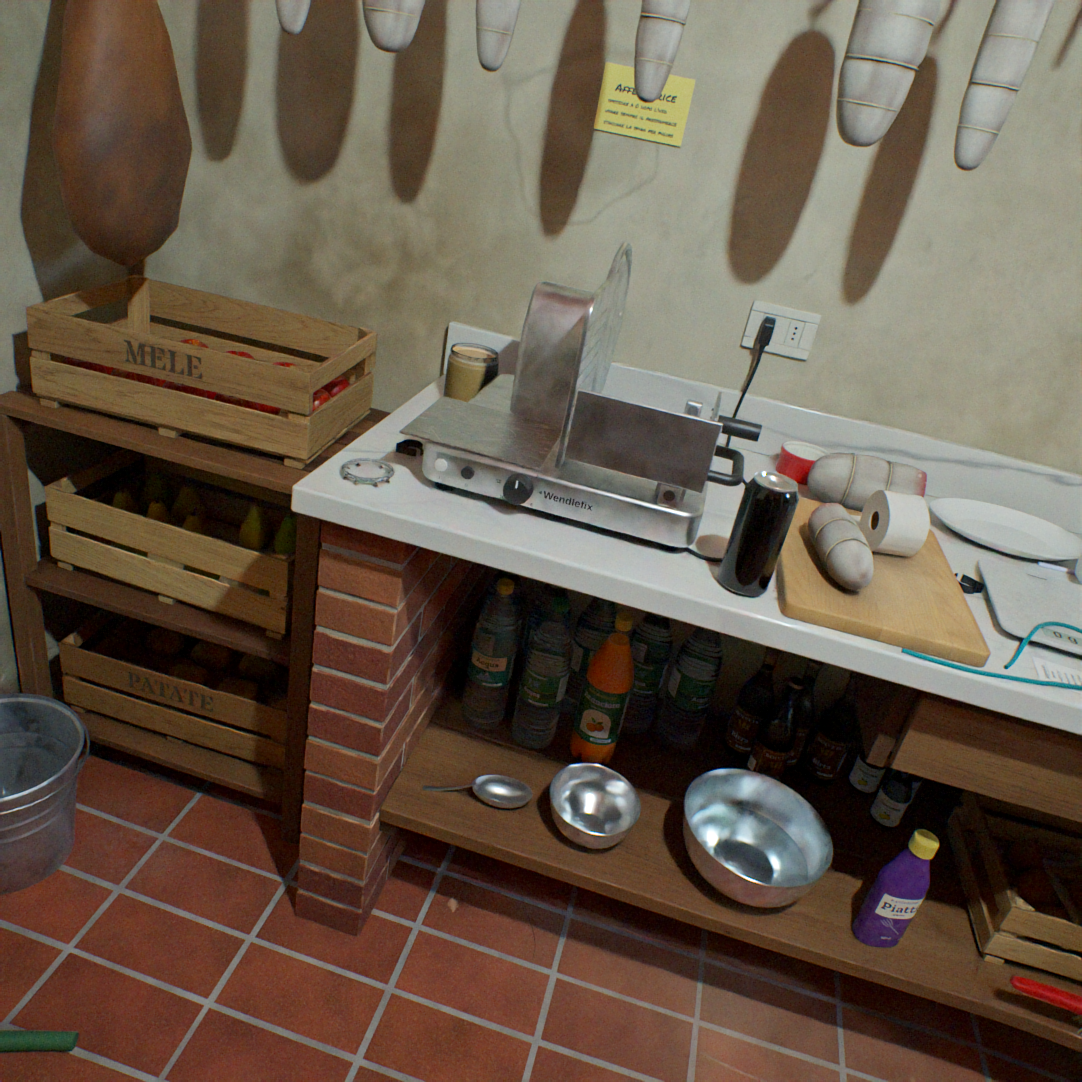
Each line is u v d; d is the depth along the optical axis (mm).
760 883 1316
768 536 1041
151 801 1755
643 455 1087
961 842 1569
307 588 1451
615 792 1533
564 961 1606
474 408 1306
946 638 1043
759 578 1070
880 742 1166
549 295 1266
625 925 1700
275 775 1732
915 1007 1646
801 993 1635
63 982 1397
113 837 1662
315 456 1451
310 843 1495
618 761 1665
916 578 1176
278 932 1552
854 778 1711
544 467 1164
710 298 1507
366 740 1364
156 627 2013
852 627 1047
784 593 1075
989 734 1103
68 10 1187
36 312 1389
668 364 1571
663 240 1485
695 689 1655
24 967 1408
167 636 1947
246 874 1646
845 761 1794
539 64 1417
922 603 1113
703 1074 1459
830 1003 1624
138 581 1597
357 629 1276
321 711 1360
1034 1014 1326
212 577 1604
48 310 1434
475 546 1107
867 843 1594
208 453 1420
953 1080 1528
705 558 1155
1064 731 1091
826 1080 1486
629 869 1440
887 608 1083
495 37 1128
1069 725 1015
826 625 1053
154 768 1833
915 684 1041
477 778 1516
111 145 1236
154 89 1272
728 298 1500
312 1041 1392
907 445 1510
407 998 1489
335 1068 1359
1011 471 1487
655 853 1480
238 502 1830
